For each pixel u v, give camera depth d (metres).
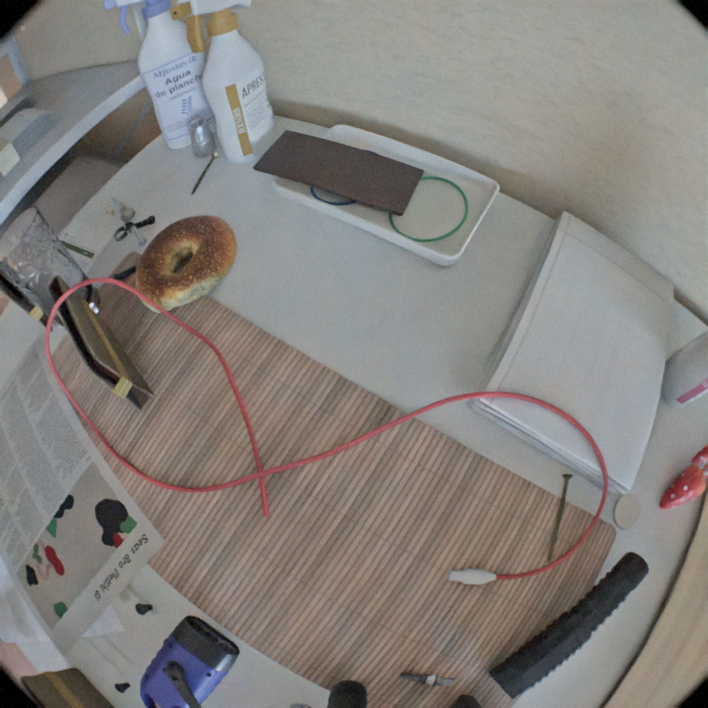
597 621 0.195
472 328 0.329
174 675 0.183
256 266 0.361
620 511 0.247
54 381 0.314
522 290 0.344
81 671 0.195
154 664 0.192
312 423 0.297
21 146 0.381
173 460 0.286
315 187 0.377
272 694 0.210
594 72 0.234
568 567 0.242
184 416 0.301
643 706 0.152
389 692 0.209
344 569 0.253
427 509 0.269
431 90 0.362
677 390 0.272
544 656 0.187
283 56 0.405
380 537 0.262
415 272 0.353
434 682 0.203
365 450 0.288
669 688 0.153
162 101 0.374
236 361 0.319
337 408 0.302
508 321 0.331
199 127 0.399
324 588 0.247
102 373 0.246
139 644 0.221
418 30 0.298
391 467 0.283
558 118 0.304
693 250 0.304
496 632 0.226
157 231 0.389
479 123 0.368
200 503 0.273
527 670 0.184
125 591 0.241
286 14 0.338
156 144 0.465
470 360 0.318
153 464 0.285
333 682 0.214
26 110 0.423
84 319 0.257
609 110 0.258
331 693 0.194
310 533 0.264
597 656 0.204
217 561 0.255
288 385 0.310
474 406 0.289
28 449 0.286
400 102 0.398
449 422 0.298
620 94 0.235
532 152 0.360
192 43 0.258
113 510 0.267
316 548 0.260
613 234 0.374
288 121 0.460
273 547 0.260
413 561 0.254
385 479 0.279
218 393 0.308
